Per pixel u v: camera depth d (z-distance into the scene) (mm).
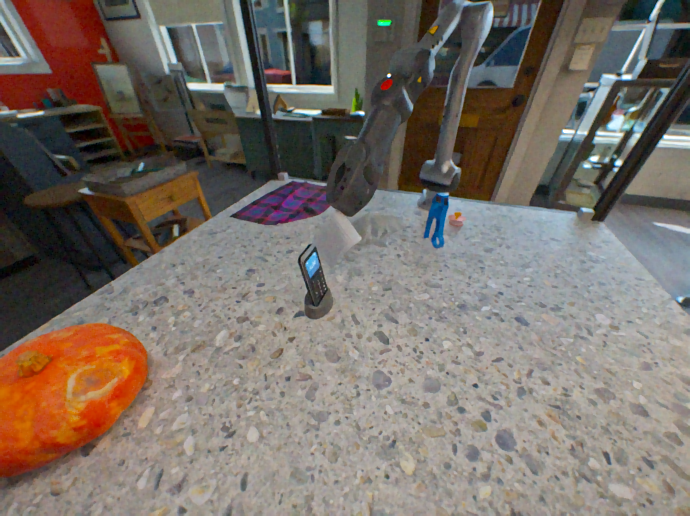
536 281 558
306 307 469
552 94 1841
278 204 870
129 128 4129
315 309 465
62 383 287
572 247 660
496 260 618
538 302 509
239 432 331
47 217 1444
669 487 286
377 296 524
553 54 1714
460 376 389
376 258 627
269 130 936
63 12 3208
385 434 329
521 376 389
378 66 2095
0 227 1732
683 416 343
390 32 1923
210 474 297
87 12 3408
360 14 2584
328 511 272
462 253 641
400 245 671
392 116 479
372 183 502
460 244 673
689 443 319
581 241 682
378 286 548
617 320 472
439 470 299
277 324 469
